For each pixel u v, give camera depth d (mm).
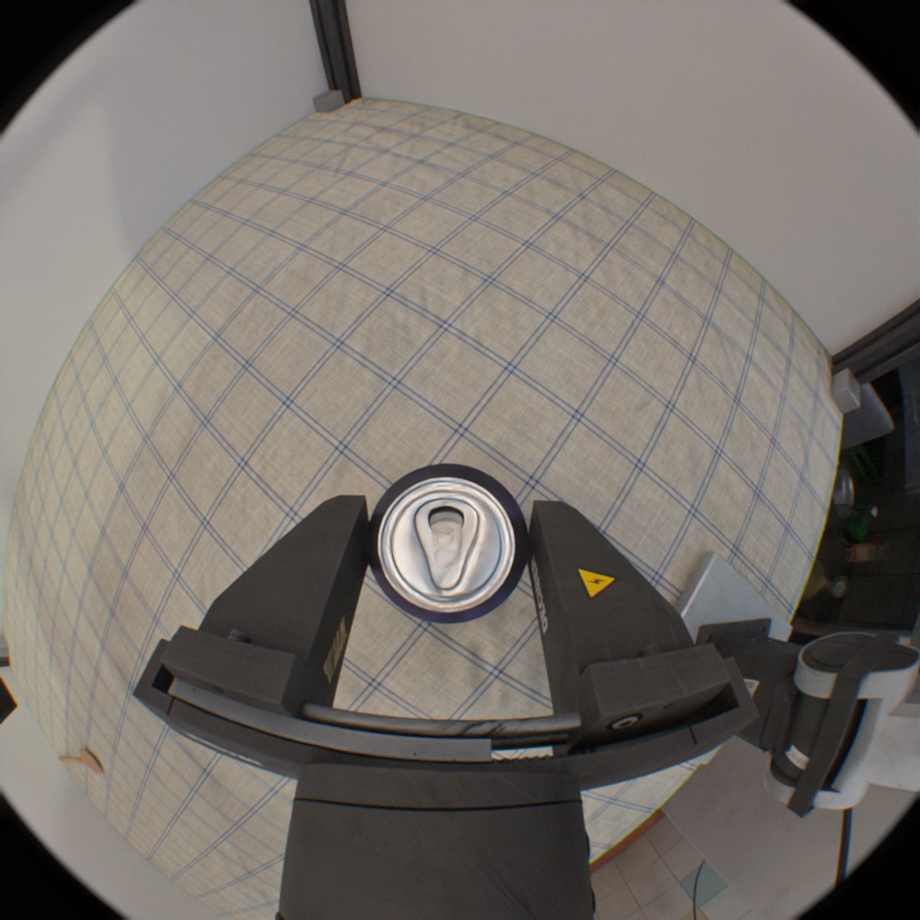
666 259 287
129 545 228
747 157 175
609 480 244
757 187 199
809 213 166
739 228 266
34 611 196
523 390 256
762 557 231
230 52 136
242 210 303
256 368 259
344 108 360
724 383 261
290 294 273
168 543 230
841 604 704
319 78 295
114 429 249
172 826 147
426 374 257
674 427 252
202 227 302
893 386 729
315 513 117
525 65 224
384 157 316
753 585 226
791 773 67
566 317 268
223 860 143
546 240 286
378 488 241
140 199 239
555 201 299
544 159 317
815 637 684
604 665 63
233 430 249
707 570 215
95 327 279
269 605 80
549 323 267
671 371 261
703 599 210
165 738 188
